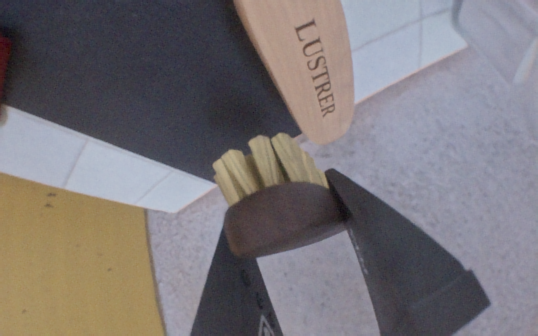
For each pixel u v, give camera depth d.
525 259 0.074
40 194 0.224
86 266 0.252
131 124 0.148
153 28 0.089
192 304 0.301
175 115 0.156
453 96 0.152
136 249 0.345
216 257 0.092
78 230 0.264
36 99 0.088
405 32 0.115
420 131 0.176
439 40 0.118
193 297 0.303
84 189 0.198
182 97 0.143
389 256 0.057
